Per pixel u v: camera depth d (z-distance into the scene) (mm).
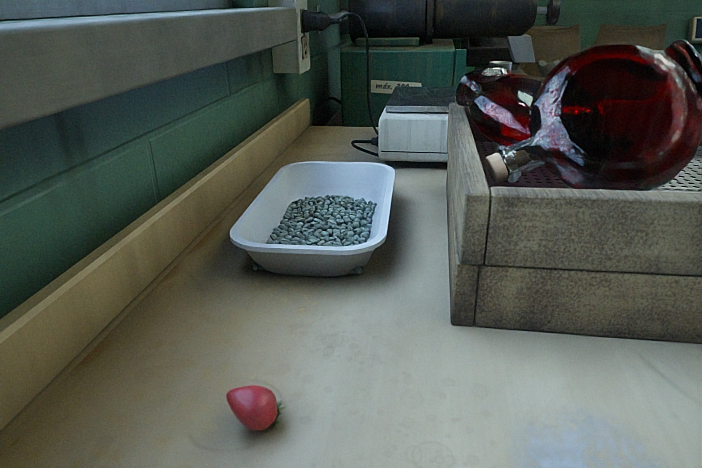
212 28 462
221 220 538
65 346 320
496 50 2169
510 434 270
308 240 468
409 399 294
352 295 398
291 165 590
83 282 334
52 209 346
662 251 313
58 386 309
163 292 407
